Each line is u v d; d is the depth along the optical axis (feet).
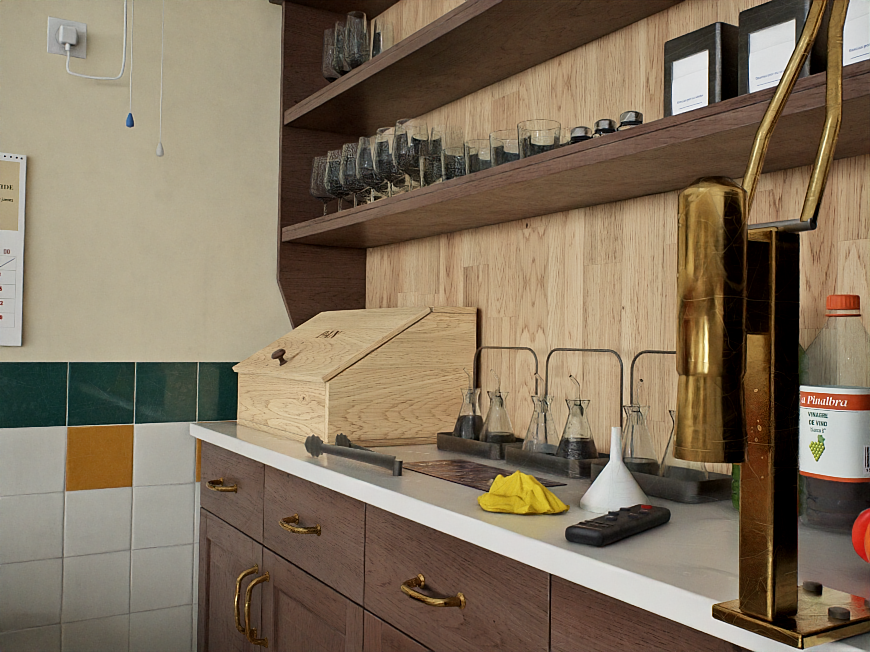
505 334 5.711
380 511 4.151
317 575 4.781
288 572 5.155
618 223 4.807
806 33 2.222
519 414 5.555
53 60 6.401
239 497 5.971
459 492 3.895
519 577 3.184
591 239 4.998
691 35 3.704
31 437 6.289
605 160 3.752
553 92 5.337
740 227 1.914
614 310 4.817
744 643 2.218
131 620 6.642
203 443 6.759
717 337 1.897
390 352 5.550
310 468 4.698
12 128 6.252
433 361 5.719
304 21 7.252
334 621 4.574
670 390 4.443
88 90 6.527
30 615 6.273
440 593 3.659
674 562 2.706
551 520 3.315
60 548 6.384
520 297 5.578
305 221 6.691
